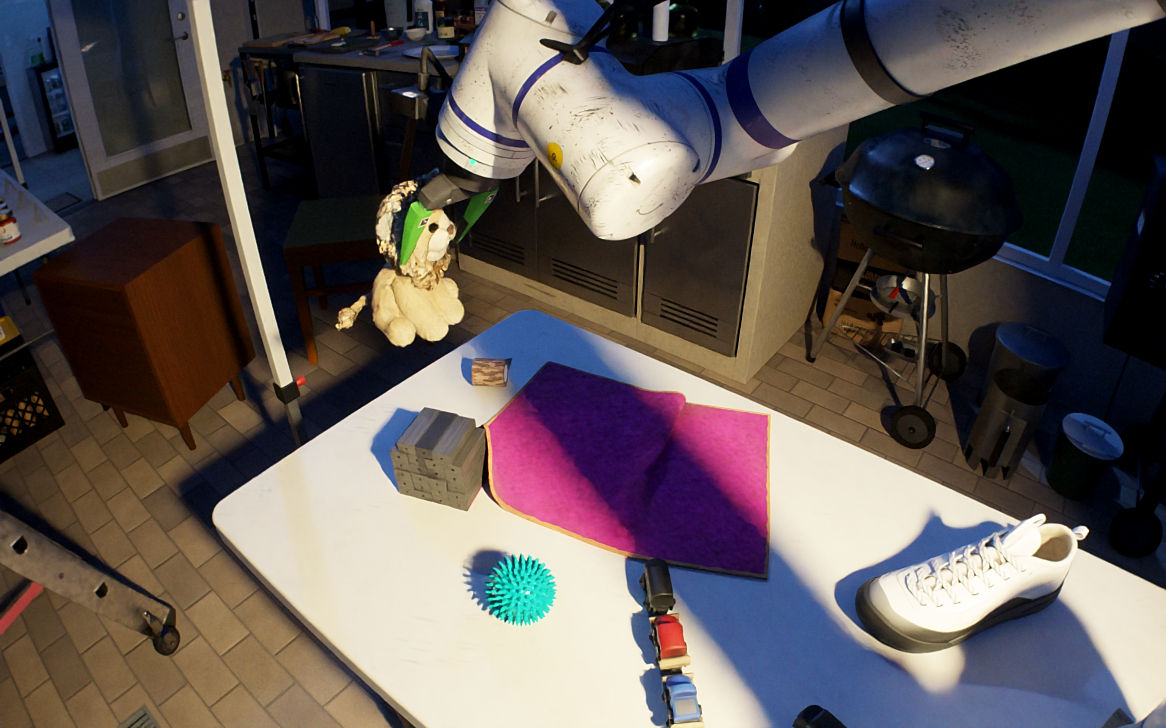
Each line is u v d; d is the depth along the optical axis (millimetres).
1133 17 282
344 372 2379
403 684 679
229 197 1115
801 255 2349
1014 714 642
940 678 685
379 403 1048
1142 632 709
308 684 1434
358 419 1016
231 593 1615
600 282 2506
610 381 1095
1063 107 7393
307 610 744
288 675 1447
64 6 3134
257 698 1391
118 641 1460
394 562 807
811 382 2384
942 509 889
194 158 4305
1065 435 1868
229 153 1073
